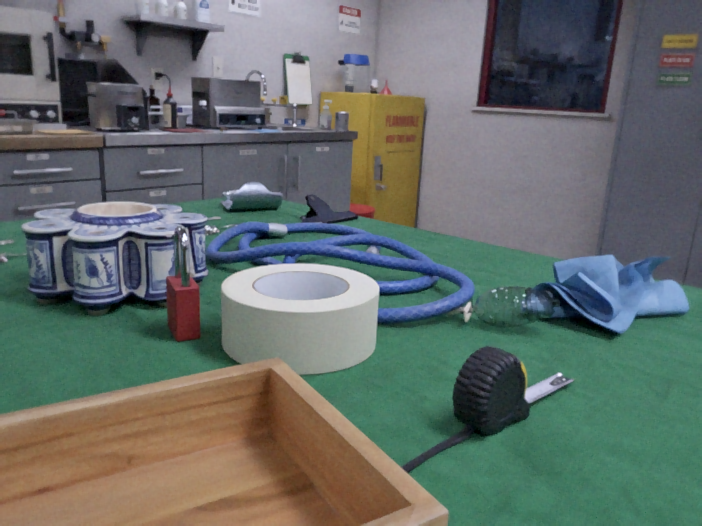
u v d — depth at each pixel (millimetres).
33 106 2269
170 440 306
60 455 278
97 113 2341
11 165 2023
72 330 493
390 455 342
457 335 525
